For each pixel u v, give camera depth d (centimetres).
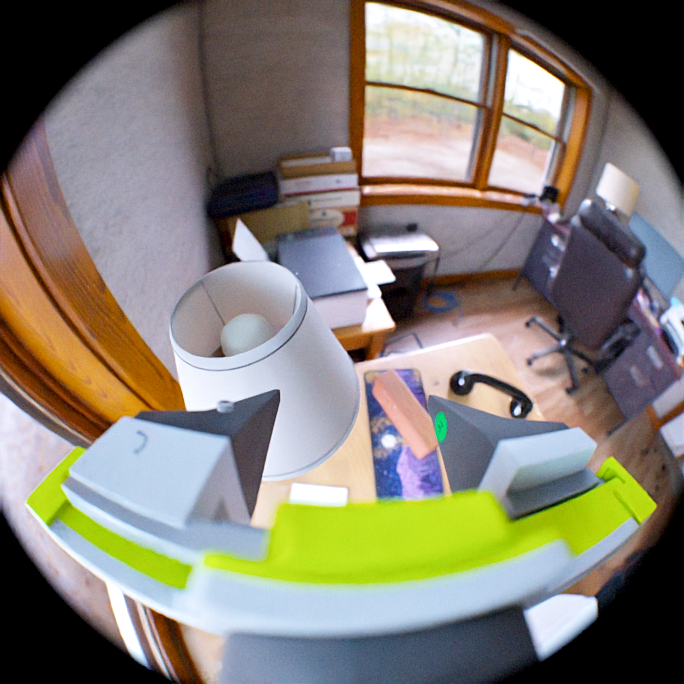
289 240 91.9
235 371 19.9
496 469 5.9
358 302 77.6
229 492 5.7
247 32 46.6
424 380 59.5
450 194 135.5
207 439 5.8
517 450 5.6
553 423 6.9
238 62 58.5
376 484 44.8
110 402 29.1
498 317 176.8
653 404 103.8
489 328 169.6
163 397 35.5
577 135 97.9
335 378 28.6
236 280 29.9
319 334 25.9
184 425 6.5
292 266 81.0
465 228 159.2
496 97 89.8
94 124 15.3
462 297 189.3
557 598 17.5
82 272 18.9
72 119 10.4
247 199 78.8
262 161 101.1
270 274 29.3
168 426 6.3
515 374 59.8
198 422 6.8
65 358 20.3
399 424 50.0
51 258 13.4
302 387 24.1
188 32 30.5
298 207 97.2
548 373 144.6
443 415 10.2
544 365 148.8
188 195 61.4
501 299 189.9
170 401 37.5
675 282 64.9
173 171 48.9
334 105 86.5
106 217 24.6
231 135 86.4
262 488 44.3
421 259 136.4
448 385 58.5
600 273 79.8
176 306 23.2
